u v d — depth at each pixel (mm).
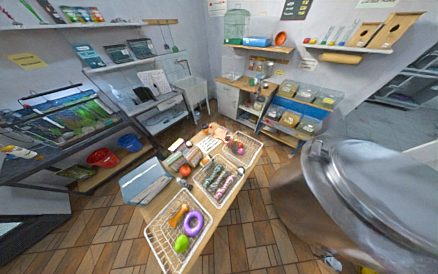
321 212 610
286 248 1051
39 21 830
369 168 610
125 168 1657
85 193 1327
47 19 849
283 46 1357
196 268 975
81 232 1157
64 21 859
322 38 1132
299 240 1087
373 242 468
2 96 857
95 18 969
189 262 515
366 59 1039
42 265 1003
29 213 976
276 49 1230
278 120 1611
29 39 833
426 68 2170
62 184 1404
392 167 611
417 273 410
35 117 829
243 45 1440
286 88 1437
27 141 1045
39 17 757
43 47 889
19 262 1018
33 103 974
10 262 1019
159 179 652
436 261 425
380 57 985
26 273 972
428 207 481
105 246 1081
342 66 1163
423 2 749
